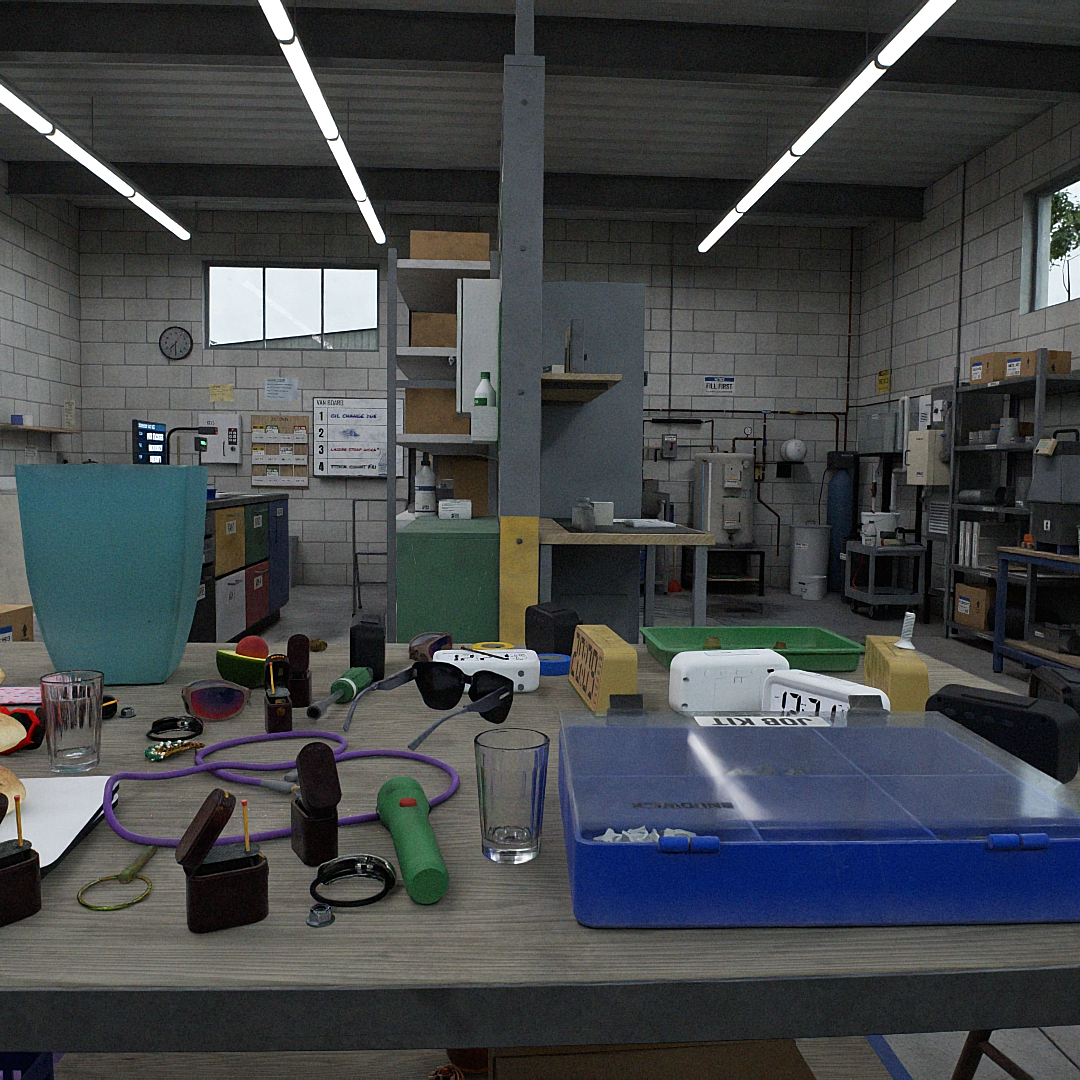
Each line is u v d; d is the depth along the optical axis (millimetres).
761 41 4787
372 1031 499
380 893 593
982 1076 1634
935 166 6846
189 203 8071
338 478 8521
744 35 4779
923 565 6834
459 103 5829
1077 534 4538
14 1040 487
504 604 2641
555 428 3550
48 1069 1007
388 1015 499
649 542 2677
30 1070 973
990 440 5731
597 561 3597
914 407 7575
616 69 4718
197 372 8375
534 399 2608
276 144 6578
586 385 2724
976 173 6584
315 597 7761
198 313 8338
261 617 5859
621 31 4740
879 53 4129
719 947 542
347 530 8559
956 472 6285
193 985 495
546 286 3510
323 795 643
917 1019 518
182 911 575
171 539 1137
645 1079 1015
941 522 6476
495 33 4703
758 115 5949
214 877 548
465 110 5930
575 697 1146
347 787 810
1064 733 800
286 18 3859
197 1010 492
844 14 4584
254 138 6457
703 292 8603
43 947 527
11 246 7043
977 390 5837
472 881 627
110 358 8318
